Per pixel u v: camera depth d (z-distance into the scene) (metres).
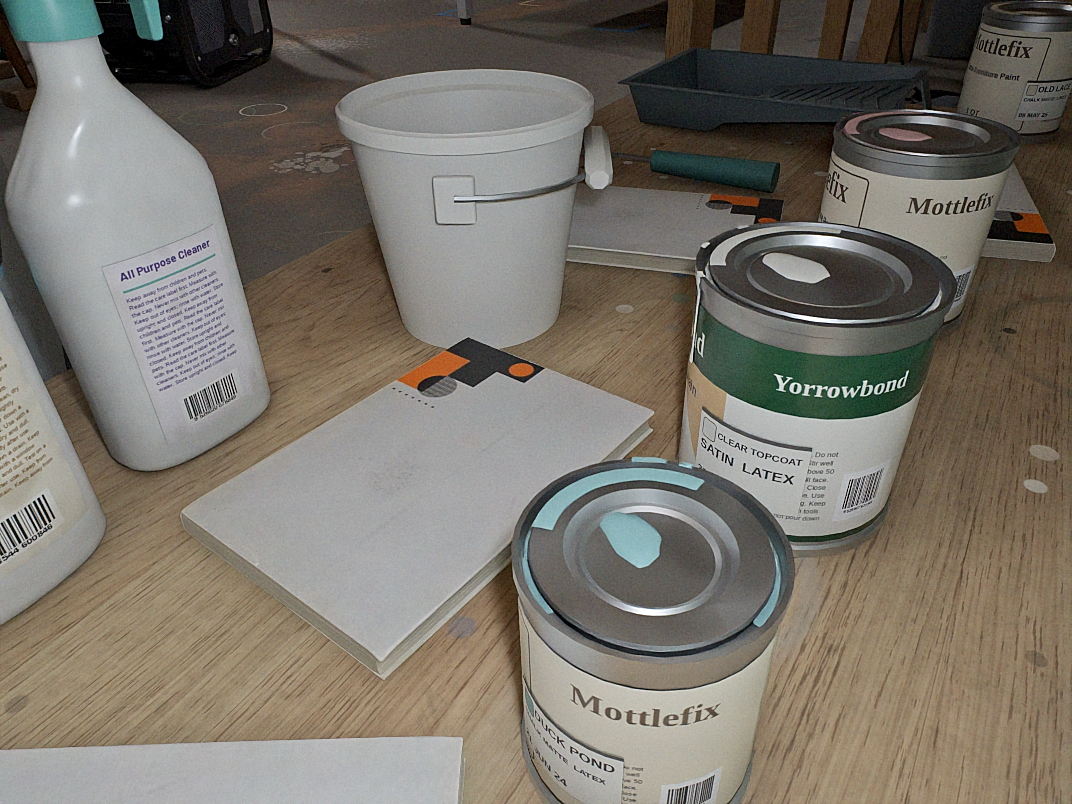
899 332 0.305
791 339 0.313
